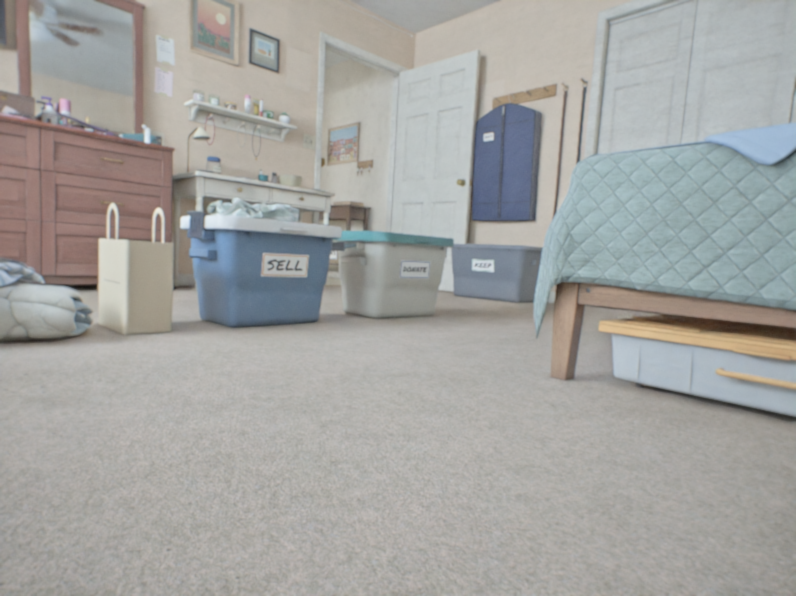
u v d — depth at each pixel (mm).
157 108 3439
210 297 1937
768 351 1032
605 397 1169
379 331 1978
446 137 4501
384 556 506
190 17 3509
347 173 5776
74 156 2742
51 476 642
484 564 502
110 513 561
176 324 1879
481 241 4453
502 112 4092
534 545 541
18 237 2608
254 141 3933
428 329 2108
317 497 617
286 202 3683
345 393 1077
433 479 685
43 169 2650
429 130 4632
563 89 3880
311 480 662
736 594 485
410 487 657
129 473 658
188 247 3663
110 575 459
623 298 1212
